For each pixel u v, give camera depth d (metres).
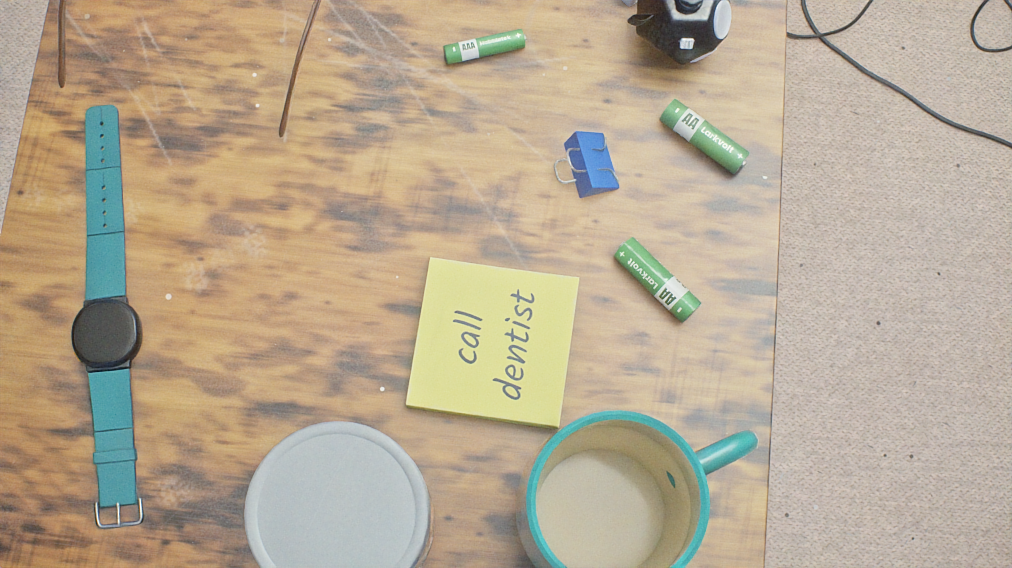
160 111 0.664
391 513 0.543
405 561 0.537
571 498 0.614
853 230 1.268
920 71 1.313
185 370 0.630
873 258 1.261
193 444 0.621
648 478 0.617
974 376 1.234
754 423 0.631
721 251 0.653
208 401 0.627
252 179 0.656
